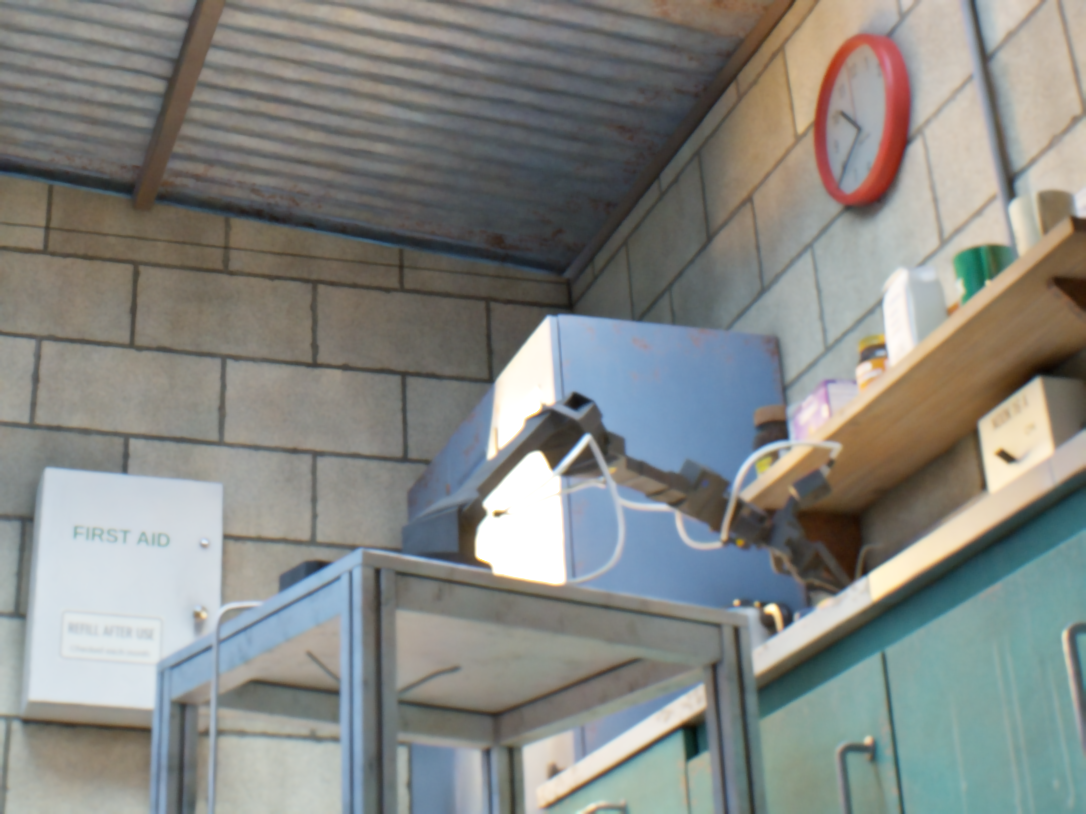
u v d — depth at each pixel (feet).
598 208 14.298
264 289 14.356
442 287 14.666
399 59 12.893
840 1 11.026
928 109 9.879
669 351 11.035
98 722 12.388
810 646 6.922
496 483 7.611
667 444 10.718
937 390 8.624
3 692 12.422
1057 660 5.419
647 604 6.675
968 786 5.761
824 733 6.700
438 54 12.871
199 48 12.635
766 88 11.865
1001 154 9.058
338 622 6.362
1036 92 8.902
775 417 10.309
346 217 14.727
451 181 14.169
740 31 12.280
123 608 12.380
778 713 7.064
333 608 6.333
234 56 13.127
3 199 14.311
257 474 13.578
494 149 13.772
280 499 13.514
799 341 10.969
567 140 13.607
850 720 6.536
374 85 13.246
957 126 9.571
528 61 12.770
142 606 12.412
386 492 13.700
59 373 13.679
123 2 12.662
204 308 14.176
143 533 12.671
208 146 14.141
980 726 5.752
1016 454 8.250
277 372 14.023
